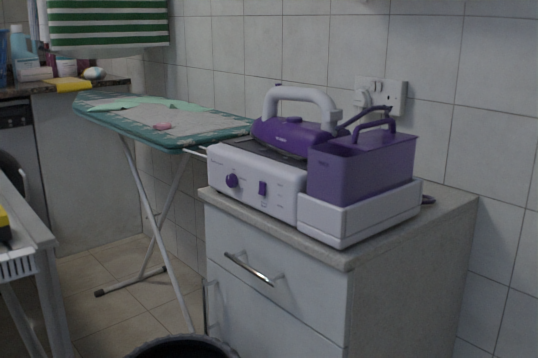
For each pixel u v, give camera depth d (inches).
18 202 42.49
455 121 42.43
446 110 42.88
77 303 79.59
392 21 45.16
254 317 41.58
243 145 40.75
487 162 40.93
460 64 40.87
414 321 39.70
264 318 40.34
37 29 70.55
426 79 43.74
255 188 37.07
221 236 43.00
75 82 86.24
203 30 70.17
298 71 56.53
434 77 43.07
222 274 44.39
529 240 39.41
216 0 66.08
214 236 44.01
